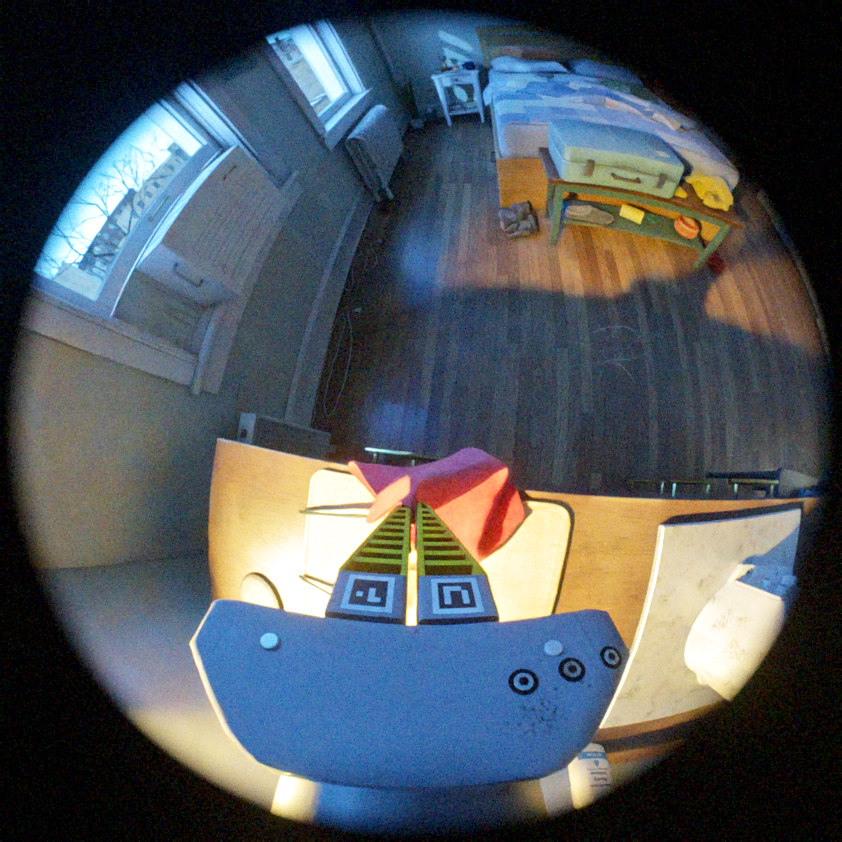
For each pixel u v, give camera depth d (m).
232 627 0.055
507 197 1.247
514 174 1.070
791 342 0.627
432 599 0.086
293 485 0.360
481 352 1.213
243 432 0.858
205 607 0.479
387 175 1.449
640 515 0.232
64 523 0.290
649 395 0.956
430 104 1.660
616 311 1.056
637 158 0.510
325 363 1.451
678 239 0.845
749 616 0.101
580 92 0.706
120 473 0.491
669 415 0.911
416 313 1.346
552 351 1.121
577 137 0.584
